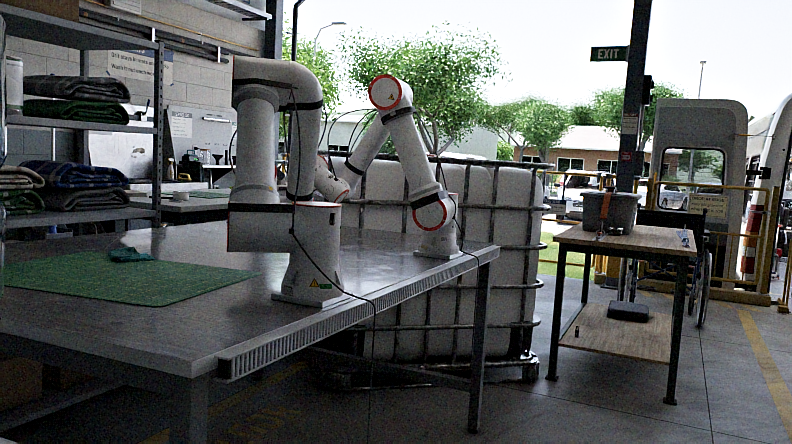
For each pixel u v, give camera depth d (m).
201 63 6.857
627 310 4.124
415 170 2.088
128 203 2.958
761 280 5.949
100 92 2.744
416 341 3.245
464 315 3.307
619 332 3.792
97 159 5.736
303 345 1.275
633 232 3.886
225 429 2.652
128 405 2.837
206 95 6.975
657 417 3.073
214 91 7.086
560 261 3.437
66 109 2.638
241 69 1.575
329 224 1.438
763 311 5.654
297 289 1.430
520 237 3.349
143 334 1.147
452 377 2.795
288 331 1.228
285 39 15.377
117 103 2.842
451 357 3.373
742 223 6.733
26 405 2.549
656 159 6.335
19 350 1.203
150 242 2.176
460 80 14.614
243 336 1.169
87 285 1.488
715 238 6.161
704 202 6.057
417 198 2.086
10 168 2.419
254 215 1.398
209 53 6.956
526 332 3.434
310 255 1.433
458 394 3.199
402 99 2.086
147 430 2.605
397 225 3.139
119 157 5.955
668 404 3.253
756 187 5.887
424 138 17.303
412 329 3.193
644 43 6.021
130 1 5.821
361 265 1.979
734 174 6.090
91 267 1.693
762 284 5.909
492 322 3.360
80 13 5.399
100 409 2.781
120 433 2.567
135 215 2.844
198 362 1.033
